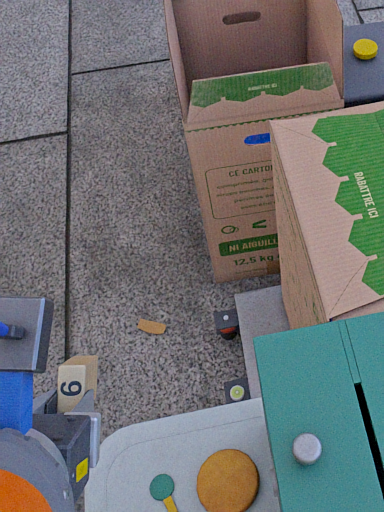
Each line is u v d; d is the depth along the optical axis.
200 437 0.740
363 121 1.122
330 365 0.585
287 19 1.597
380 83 1.922
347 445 0.543
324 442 0.545
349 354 0.591
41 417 0.482
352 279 0.941
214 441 0.738
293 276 1.217
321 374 0.580
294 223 1.049
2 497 0.328
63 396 0.561
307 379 0.578
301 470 0.532
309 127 1.117
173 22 1.451
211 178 1.398
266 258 1.645
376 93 1.905
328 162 1.070
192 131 1.291
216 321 1.557
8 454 0.373
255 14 1.629
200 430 0.745
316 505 0.517
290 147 1.091
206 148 1.332
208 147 1.331
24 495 0.346
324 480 0.528
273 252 1.632
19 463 0.371
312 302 1.016
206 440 0.738
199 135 1.302
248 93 1.247
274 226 1.557
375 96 1.904
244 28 1.593
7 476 0.350
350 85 1.918
